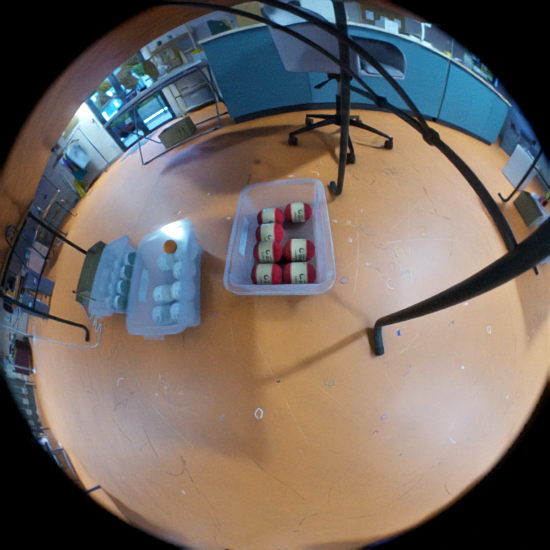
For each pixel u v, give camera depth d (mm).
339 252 555
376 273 503
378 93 825
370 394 370
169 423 411
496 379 202
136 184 1196
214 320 545
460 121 692
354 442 313
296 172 748
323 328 476
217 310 557
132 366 524
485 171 564
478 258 414
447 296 148
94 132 1618
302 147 837
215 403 434
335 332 464
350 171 697
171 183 971
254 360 474
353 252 545
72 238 1459
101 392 484
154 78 623
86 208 1742
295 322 498
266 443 359
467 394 249
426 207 554
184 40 774
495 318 304
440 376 323
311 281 483
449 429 216
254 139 980
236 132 1106
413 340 398
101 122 1542
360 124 678
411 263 488
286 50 320
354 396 379
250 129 1081
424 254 487
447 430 218
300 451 332
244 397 432
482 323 326
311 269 479
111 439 355
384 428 310
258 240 571
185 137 1357
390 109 154
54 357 676
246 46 513
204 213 753
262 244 534
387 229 552
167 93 1713
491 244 407
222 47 488
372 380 386
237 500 241
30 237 2684
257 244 545
